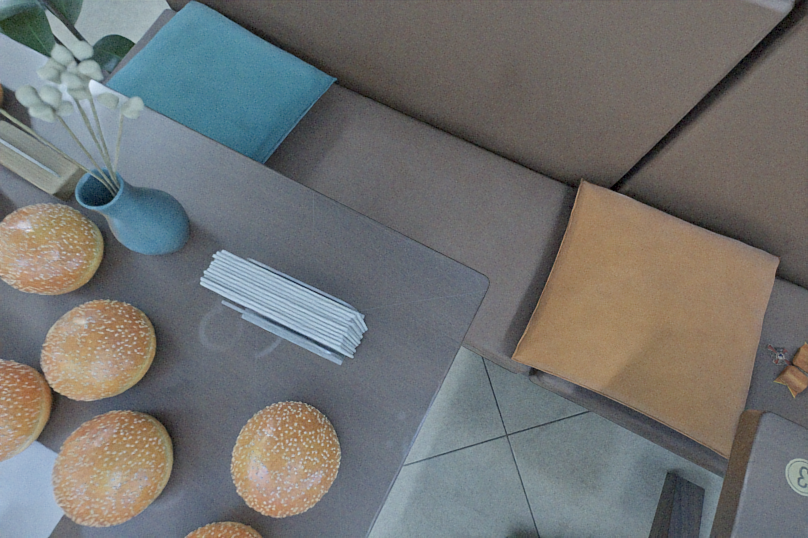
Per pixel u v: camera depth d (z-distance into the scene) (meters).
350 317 0.380
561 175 0.853
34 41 0.917
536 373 0.774
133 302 0.486
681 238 0.721
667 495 1.085
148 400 0.458
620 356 0.667
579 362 0.679
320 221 0.513
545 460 1.135
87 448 0.384
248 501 0.387
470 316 0.482
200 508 0.430
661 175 0.724
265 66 0.813
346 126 0.886
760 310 0.702
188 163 0.534
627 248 0.707
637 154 0.706
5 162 0.509
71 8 0.998
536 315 0.725
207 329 0.478
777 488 0.436
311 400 0.458
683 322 0.669
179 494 0.433
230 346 0.473
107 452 0.383
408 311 0.484
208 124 0.768
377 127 0.886
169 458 0.421
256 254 0.502
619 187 0.821
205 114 0.771
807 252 0.728
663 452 1.141
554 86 0.663
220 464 0.441
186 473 0.438
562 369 0.690
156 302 0.486
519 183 0.852
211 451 0.444
